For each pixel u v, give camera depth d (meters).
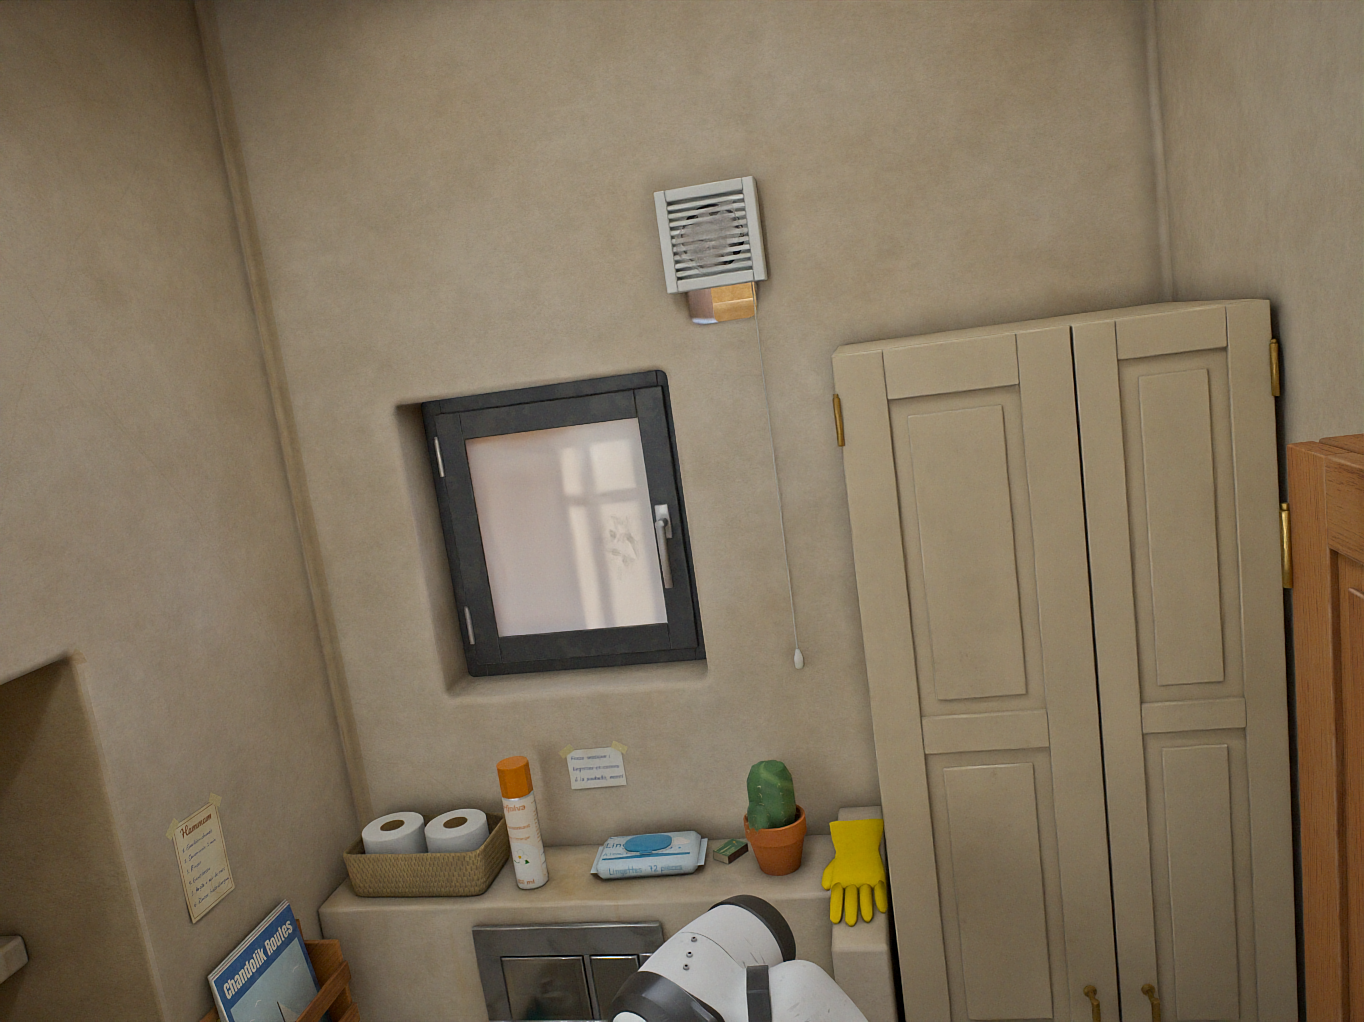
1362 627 0.664
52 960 1.440
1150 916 1.310
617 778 1.870
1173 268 1.535
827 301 1.651
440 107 1.701
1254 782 1.255
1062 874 1.320
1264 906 1.282
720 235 1.620
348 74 1.718
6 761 1.389
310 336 1.817
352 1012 1.732
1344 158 0.966
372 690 1.926
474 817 1.842
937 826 1.344
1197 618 1.234
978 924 1.355
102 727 1.367
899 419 1.256
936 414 1.243
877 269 1.628
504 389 1.779
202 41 1.741
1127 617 1.246
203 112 1.726
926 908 1.361
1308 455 0.714
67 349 1.376
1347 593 0.691
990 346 1.215
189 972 1.476
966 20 1.539
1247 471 1.191
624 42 1.631
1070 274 1.580
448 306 1.762
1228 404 1.188
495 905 1.738
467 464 1.919
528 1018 1.744
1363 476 0.635
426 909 1.761
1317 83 1.003
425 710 1.915
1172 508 1.215
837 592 1.737
